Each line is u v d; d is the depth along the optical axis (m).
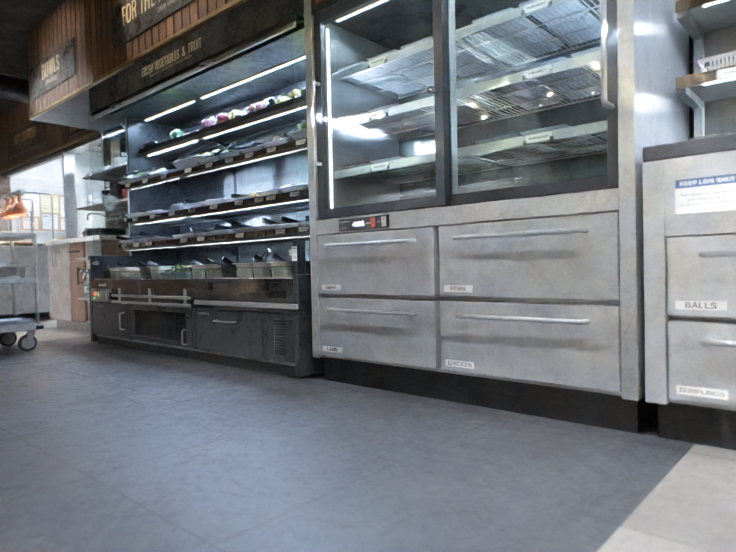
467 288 2.134
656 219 1.688
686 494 1.326
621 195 1.752
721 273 1.581
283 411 2.175
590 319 1.828
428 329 2.263
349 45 2.868
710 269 1.598
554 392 1.979
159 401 2.394
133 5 4.107
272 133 4.045
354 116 2.697
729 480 1.406
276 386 2.643
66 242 5.408
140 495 1.390
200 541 1.146
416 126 2.850
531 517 1.220
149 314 3.773
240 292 3.069
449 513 1.248
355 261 2.522
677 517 1.209
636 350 1.737
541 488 1.376
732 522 1.182
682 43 2.167
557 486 1.387
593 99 2.440
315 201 2.688
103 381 2.869
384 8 2.618
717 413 1.650
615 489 1.362
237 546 1.122
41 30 5.384
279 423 2.007
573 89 2.318
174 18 3.777
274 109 3.477
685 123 2.205
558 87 2.295
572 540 1.117
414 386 2.395
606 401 1.860
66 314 5.513
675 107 2.089
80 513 1.296
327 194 2.678
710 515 1.216
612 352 1.785
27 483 1.491
